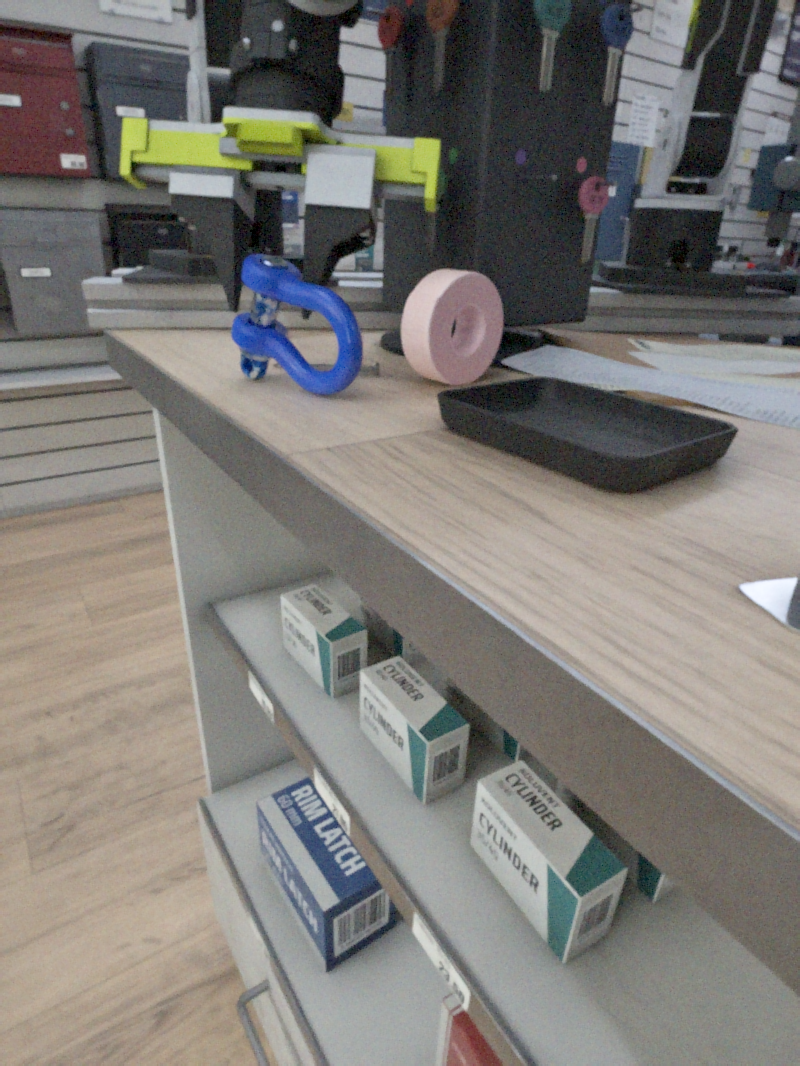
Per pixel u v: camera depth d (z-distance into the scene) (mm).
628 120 3176
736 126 611
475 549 203
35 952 945
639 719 134
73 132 1839
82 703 1441
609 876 354
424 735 449
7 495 2268
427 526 218
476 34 387
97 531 2222
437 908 398
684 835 129
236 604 704
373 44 2360
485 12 377
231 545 688
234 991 910
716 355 518
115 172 1956
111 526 2261
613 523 225
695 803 125
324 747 518
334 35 351
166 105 1961
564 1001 350
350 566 236
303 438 300
